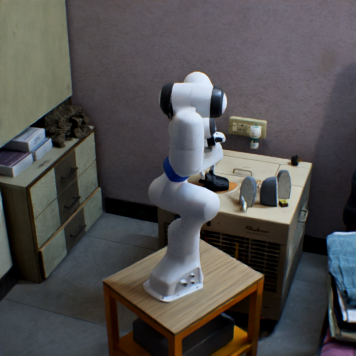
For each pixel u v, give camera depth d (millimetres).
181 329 2048
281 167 2792
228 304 2197
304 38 2699
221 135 2550
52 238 2989
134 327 2385
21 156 2856
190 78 2113
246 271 2313
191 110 2007
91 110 3257
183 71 2975
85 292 2921
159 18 2891
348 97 2752
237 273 2303
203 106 2013
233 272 2309
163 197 2095
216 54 2877
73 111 3126
